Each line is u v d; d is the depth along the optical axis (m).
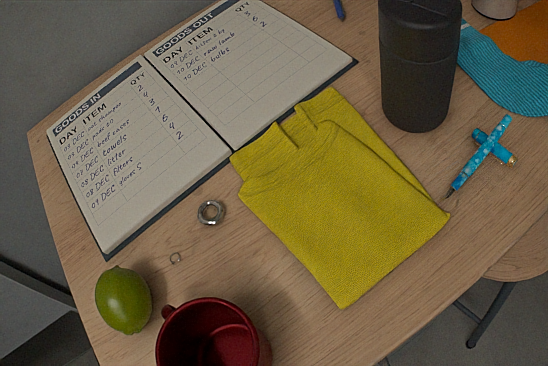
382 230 0.398
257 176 0.470
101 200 0.501
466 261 0.376
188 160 0.496
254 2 0.620
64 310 0.981
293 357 0.375
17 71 0.565
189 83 0.564
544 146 0.407
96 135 0.558
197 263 0.445
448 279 0.373
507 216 0.384
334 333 0.377
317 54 0.533
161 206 0.479
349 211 0.414
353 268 0.389
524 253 0.614
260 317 0.401
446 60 0.350
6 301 0.827
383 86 0.426
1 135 0.622
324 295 0.397
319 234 0.416
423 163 0.437
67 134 0.577
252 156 0.489
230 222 0.459
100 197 0.503
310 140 0.474
